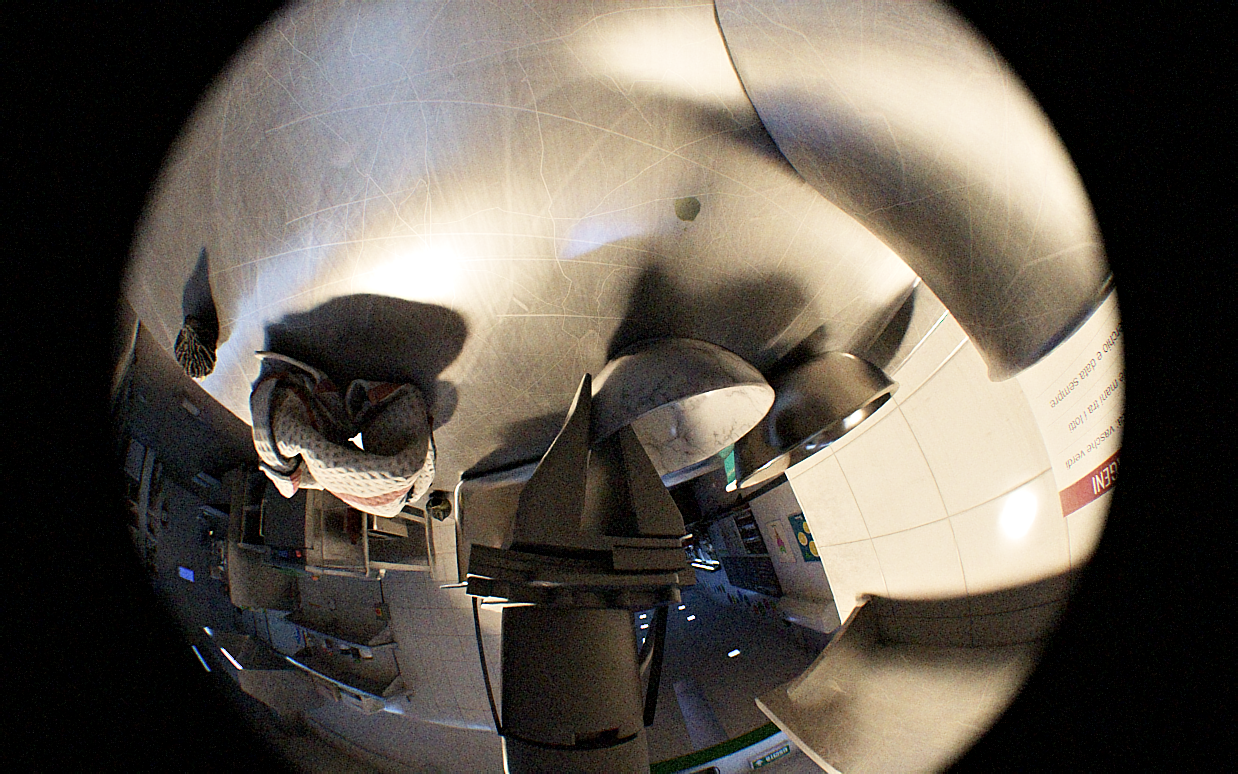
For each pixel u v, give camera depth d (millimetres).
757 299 180
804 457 363
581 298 143
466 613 1351
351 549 1195
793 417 217
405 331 121
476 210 89
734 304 178
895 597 276
